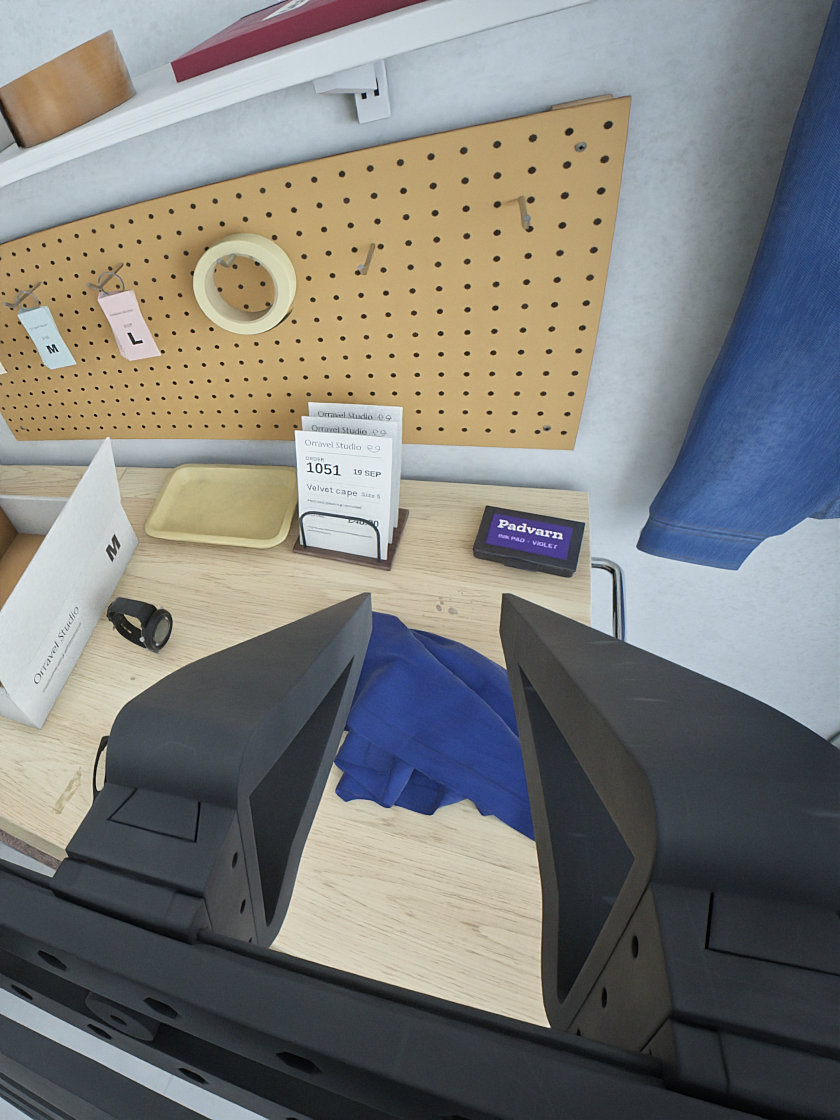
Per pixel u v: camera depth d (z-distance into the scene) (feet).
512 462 1.844
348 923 1.337
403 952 1.227
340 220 1.530
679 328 1.219
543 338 1.429
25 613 1.998
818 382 0.953
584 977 0.169
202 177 1.707
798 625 1.536
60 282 2.307
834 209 0.750
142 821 0.235
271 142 1.504
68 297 2.351
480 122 1.170
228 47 0.942
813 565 1.378
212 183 1.664
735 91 0.828
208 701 0.257
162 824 0.229
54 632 2.253
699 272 1.102
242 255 1.677
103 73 1.110
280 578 2.163
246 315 1.875
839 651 1.490
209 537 2.367
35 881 0.245
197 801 0.233
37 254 2.245
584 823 0.220
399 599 1.849
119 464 3.166
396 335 1.710
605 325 1.337
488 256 1.360
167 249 1.936
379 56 0.754
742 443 1.157
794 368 0.970
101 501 2.302
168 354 2.324
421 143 1.247
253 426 2.379
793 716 1.781
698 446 1.269
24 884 0.243
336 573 2.047
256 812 0.315
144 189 1.847
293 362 2.026
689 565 1.668
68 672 2.358
